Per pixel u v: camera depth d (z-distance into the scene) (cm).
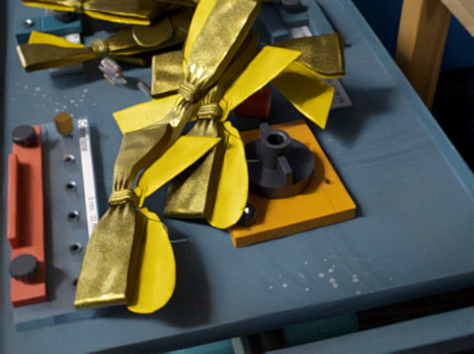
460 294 76.6
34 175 52.6
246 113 59.6
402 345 43.5
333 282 46.7
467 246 48.7
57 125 55.7
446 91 103.7
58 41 66.0
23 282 45.2
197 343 43.3
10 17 73.3
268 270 47.6
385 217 50.9
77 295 44.2
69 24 68.8
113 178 51.2
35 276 44.9
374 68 64.8
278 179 50.7
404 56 88.2
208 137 51.7
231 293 46.3
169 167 51.2
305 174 51.0
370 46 67.3
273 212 50.0
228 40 53.6
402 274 47.1
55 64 62.2
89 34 70.5
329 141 57.3
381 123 58.9
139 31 63.2
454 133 96.6
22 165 53.5
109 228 47.4
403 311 75.1
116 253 45.3
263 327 43.9
